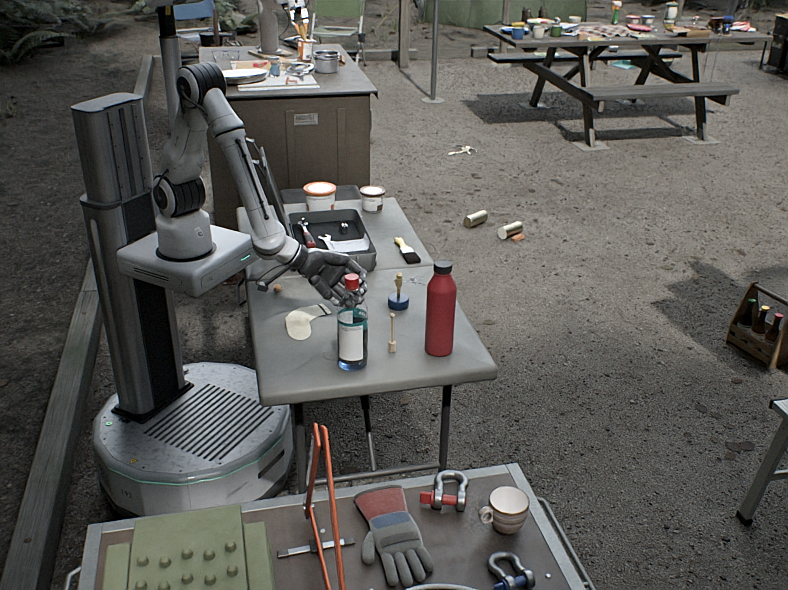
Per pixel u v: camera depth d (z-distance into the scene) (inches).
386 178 209.59
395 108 272.20
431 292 75.27
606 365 131.32
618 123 261.25
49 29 339.51
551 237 177.49
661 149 236.90
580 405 121.22
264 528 59.98
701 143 242.76
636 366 131.24
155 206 91.60
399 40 324.29
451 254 168.47
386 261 97.49
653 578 91.51
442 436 84.83
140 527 60.55
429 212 189.13
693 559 94.20
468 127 253.52
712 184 210.64
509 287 155.50
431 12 408.46
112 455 93.06
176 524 60.80
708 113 274.81
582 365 131.17
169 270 84.43
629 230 181.94
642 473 107.64
